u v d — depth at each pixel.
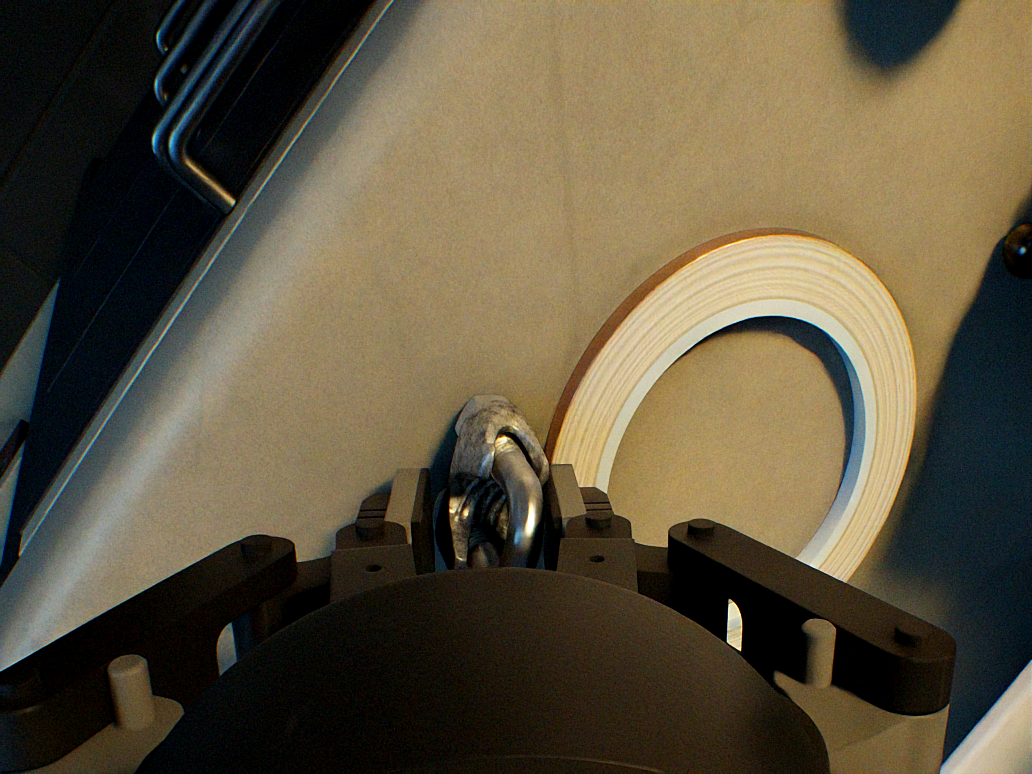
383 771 0.055
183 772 0.066
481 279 0.200
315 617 0.078
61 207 0.933
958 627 0.319
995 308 0.258
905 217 0.233
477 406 0.201
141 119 0.767
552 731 0.058
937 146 0.227
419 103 0.180
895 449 0.261
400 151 0.182
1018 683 0.250
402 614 0.073
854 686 0.134
